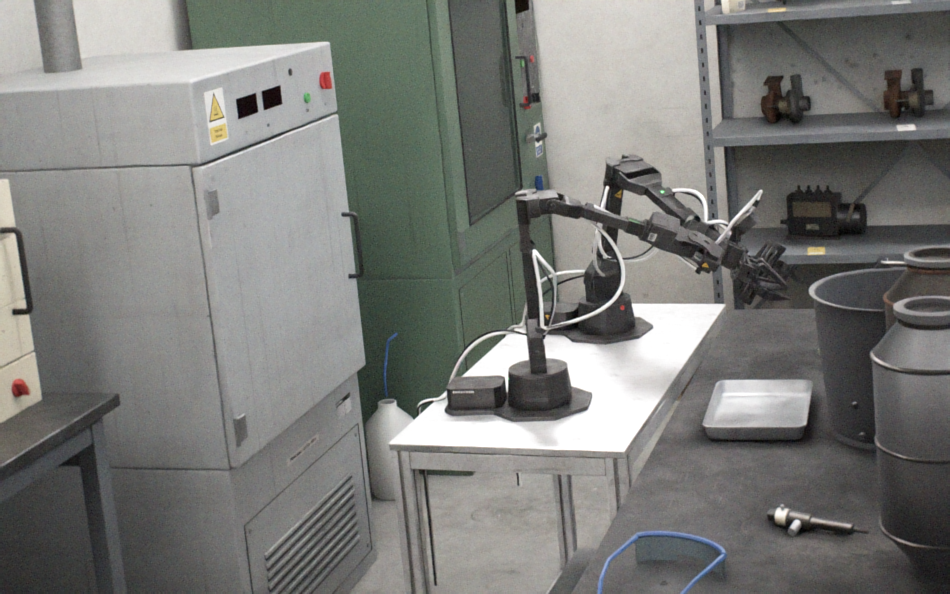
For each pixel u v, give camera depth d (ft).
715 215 18.124
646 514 8.260
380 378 16.950
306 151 13.429
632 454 9.631
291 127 13.160
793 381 9.930
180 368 12.062
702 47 17.762
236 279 12.130
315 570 13.591
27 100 11.959
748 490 8.464
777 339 11.169
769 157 19.381
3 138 12.090
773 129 18.159
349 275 14.204
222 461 12.125
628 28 19.557
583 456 9.524
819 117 18.751
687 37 19.366
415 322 16.691
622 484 9.479
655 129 19.725
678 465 8.914
